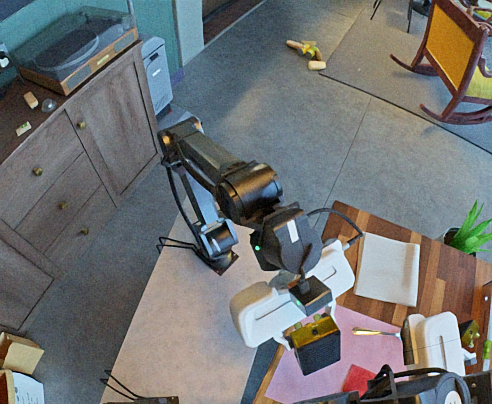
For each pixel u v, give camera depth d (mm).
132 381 711
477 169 2093
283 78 2514
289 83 2481
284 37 2877
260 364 1393
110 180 1578
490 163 2136
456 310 814
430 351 297
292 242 376
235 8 3199
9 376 1007
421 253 919
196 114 2254
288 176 1985
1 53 1006
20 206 1080
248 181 419
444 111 2233
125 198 1833
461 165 2104
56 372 1292
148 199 1863
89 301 1513
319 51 2630
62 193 1285
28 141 993
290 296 417
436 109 2413
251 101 2345
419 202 1913
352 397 241
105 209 1637
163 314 816
